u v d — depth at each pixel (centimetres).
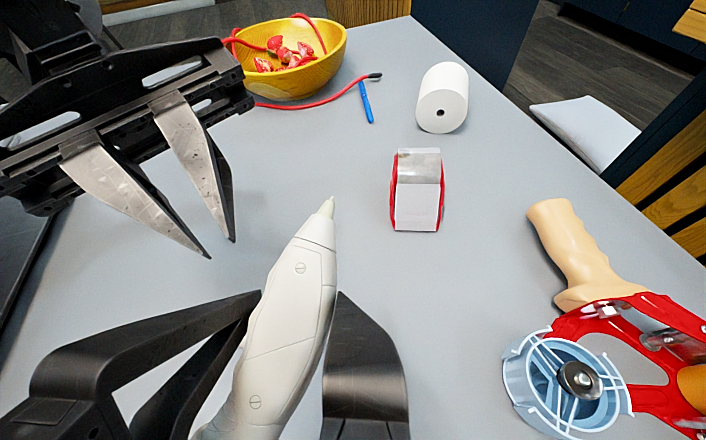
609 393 19.5
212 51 17.1
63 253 36.4
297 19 57.2
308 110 50.6
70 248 36.8
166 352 8.5
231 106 18.9
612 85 168.5
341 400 5.9
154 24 309.7
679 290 26.8
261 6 312.2
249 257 33.4
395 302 28.7
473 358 25.0
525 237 31.6
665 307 21.1
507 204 34.5
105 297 32.1
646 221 31.4
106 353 7.0
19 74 262.0
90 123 14.6
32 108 13.7
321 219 13.5
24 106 13.4
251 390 11.1
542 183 35.9
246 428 10.9
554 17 229.2
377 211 35.7
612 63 182.3
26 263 32.8
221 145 46.9
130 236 37.1
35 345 29.5
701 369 21.2
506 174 37.4
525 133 41.7
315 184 39.5
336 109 50.0
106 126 14.8
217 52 17.1
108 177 12.9
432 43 61.5
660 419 21.4
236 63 16.8
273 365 11.3
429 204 31.8
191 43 16.1
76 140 14.0
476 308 27.6
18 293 33.5
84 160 12.8
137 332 8.4
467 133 42.9
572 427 18.1
